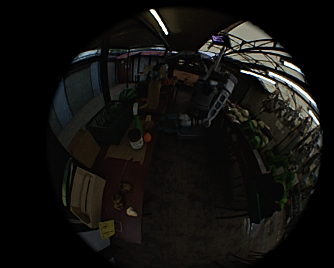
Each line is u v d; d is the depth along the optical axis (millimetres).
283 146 2361
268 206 337
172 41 1121
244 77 3723
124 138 529
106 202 245
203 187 1282
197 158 1634
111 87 3394
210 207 1073
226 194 1262
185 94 4028
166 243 580
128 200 307
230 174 1567
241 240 584
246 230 736
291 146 1911
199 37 719
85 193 193
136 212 283
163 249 493
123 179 366
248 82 3905
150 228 693
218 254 435
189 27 385
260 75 756
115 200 249
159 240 593
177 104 2940
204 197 1172
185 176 1343
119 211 250
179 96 3595
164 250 482
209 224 875
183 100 3351
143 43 1102
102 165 357
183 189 1195
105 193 273
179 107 2810
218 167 1615
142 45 1281
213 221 914
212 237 712
